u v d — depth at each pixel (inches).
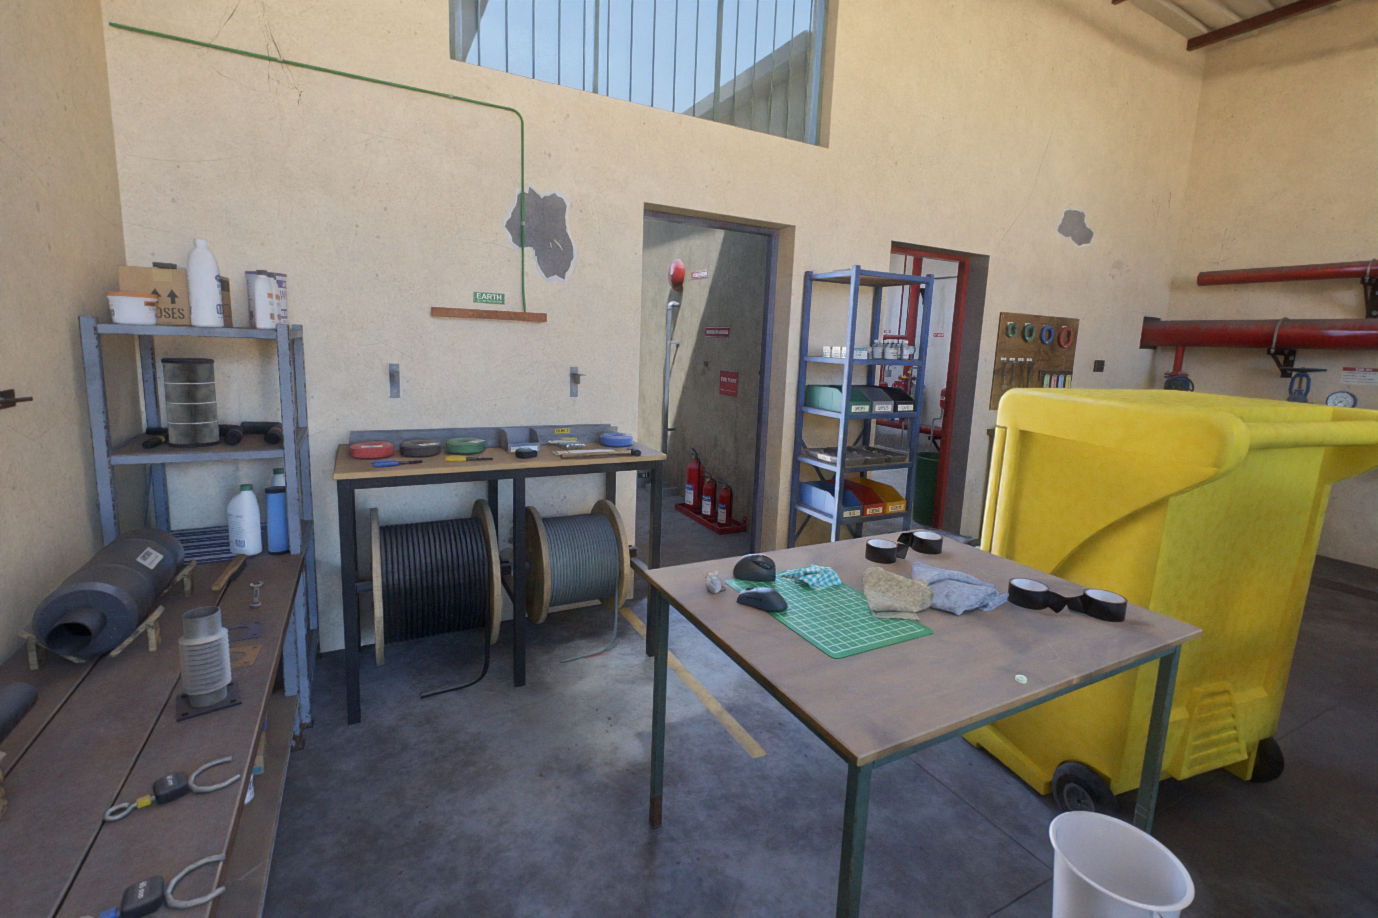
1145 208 202.44
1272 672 77.98
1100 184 189.35
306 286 97.74
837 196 143.58
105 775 40.83
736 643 52.09
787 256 142.50
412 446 93.44
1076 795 73.16
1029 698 46.39
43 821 36.98
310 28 93.15
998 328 176.84
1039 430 77.12
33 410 61.35
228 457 77.87
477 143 106.19
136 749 43.38
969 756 86.26
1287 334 180.12
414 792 75.34
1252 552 72.86
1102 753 71.61
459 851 67.07
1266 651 77.73
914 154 152.64
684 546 169.25
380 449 91.52
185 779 39.52
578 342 119.80
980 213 166.69
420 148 102.28
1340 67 177.98
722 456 196.60
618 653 110.38
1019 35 163.45
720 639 53.13
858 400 139.01
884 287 154.59
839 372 151.88
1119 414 67.75
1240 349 200.12
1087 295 194.81
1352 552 179.19
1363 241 175.05
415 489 109.87
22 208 60.93
